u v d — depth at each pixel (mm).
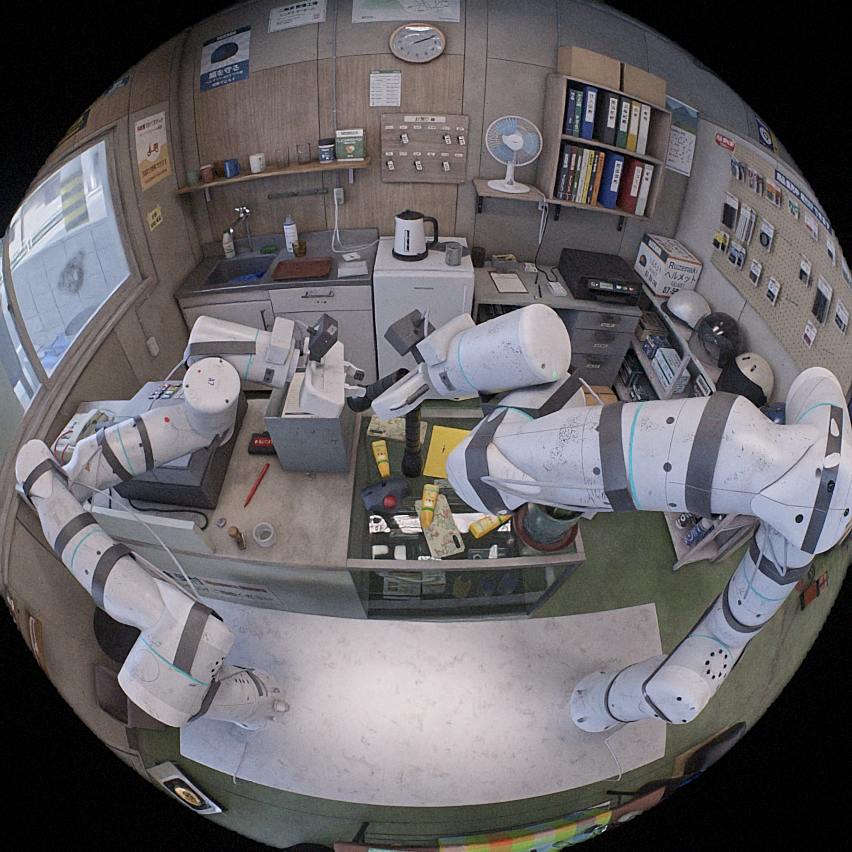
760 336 1376
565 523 783
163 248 1683
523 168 1816
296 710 664
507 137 1585
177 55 1004
